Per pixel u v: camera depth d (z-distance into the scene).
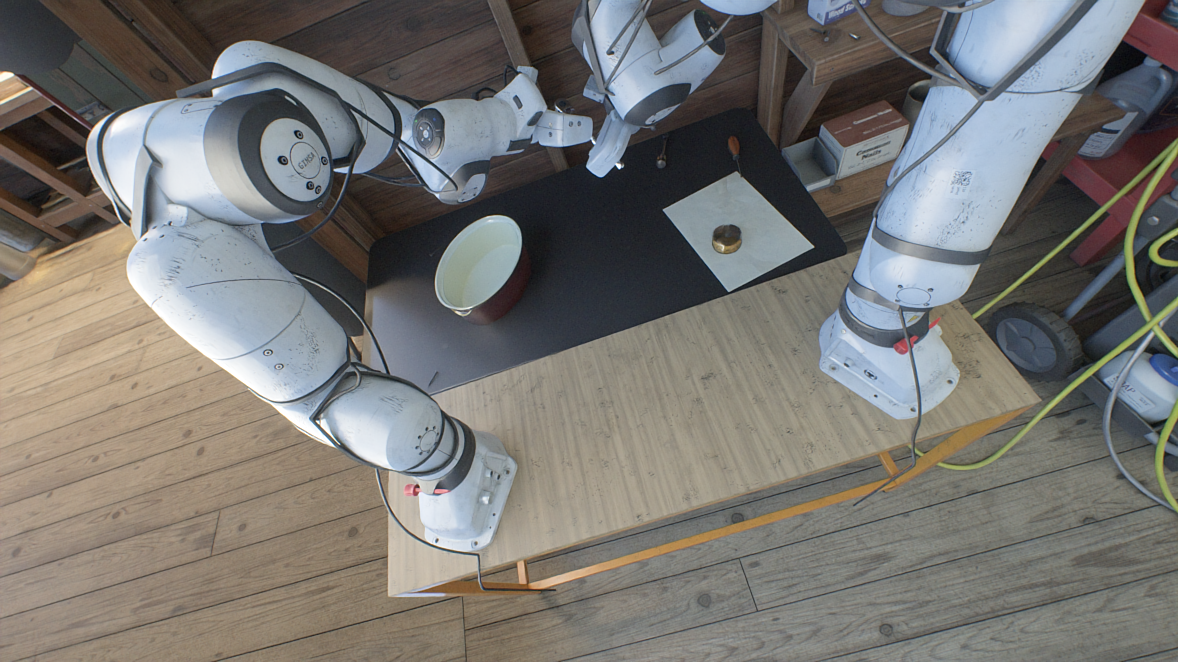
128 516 2.030
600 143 0.801
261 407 2.149
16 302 3.256
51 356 2.804
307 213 0.413
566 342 1.012
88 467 2.246
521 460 0.876
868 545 1.302
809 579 1.298
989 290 1.567
